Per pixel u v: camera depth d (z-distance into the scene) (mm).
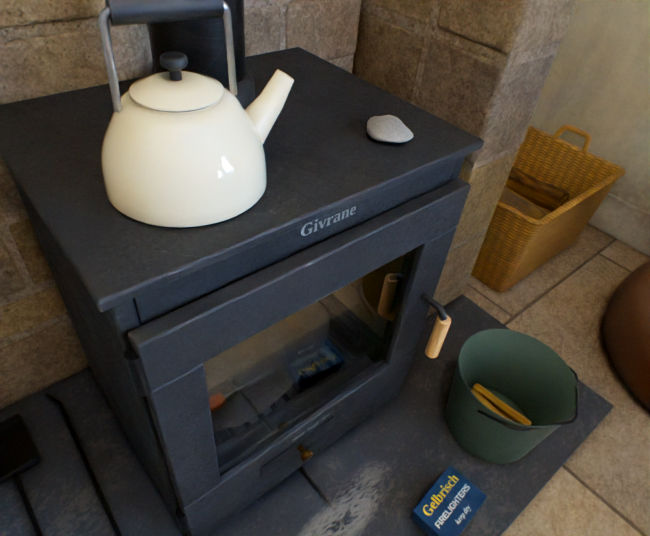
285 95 521
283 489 1005
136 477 1002
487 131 991
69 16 743
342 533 950
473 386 1189
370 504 994
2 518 927
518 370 1156
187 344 487
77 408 1107
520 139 1106
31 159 553
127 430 874
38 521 927
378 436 1108
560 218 1395
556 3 880
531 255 1449
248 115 521
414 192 657
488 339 1123
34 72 757
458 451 1095
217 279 501
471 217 1180
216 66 615
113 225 476
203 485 692
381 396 995
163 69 622
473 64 945
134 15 404
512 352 1140
